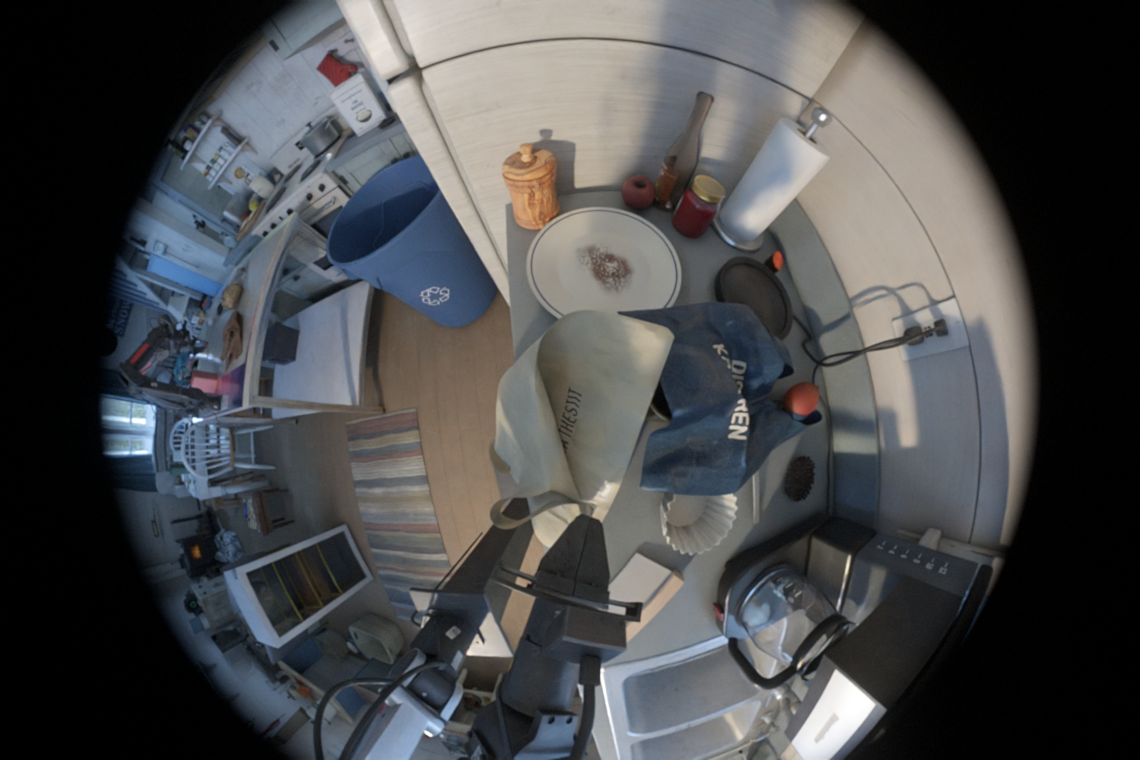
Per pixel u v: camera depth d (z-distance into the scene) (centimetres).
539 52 13.3
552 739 5.1
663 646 25.4
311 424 123.6
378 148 57.9
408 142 61.8
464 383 126.2
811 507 28.4
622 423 23.0
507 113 21.7
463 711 65.4
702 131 25.1
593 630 9.0
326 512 112.9
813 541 22.7
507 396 28.3
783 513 28.7
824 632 9.7
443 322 121.2
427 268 75.4
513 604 105.4
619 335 23.0
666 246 33.8
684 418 21.3
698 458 25.4
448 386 126.1
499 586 37.3
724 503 26.3
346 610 98.1
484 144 26.1
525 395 23.8
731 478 23.9
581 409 27.4
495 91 17.8
